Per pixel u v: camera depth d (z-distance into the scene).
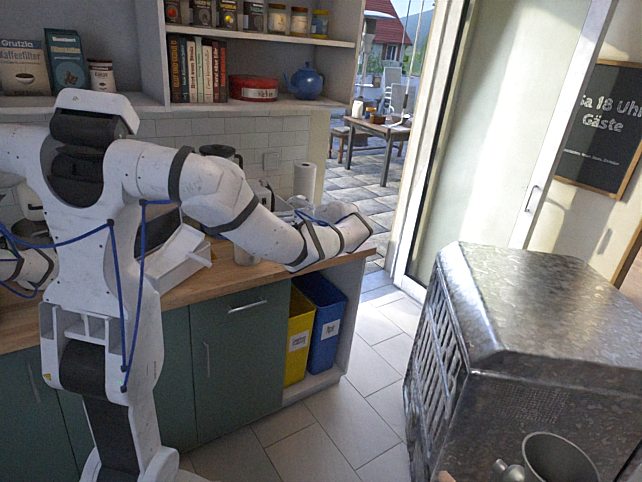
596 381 1.194
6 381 1.189
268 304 1.645
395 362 2.484
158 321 0.919
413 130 2.926
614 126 1.946
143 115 1.636
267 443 1.919
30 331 1.154
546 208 2.293
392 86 7.747
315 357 2.100
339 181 5.464
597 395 1.198
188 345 1.506
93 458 1.075
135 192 0.724
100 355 0.849
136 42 1.516
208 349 1.517
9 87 1.273
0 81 1.349
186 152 0.715
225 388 1.714
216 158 0.743
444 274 1.676
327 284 2.154
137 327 0.779
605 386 1.198
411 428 1.866
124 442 0.989
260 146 1.985
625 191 1.965
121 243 0.803
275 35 1.489
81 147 0.720
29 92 1.306
